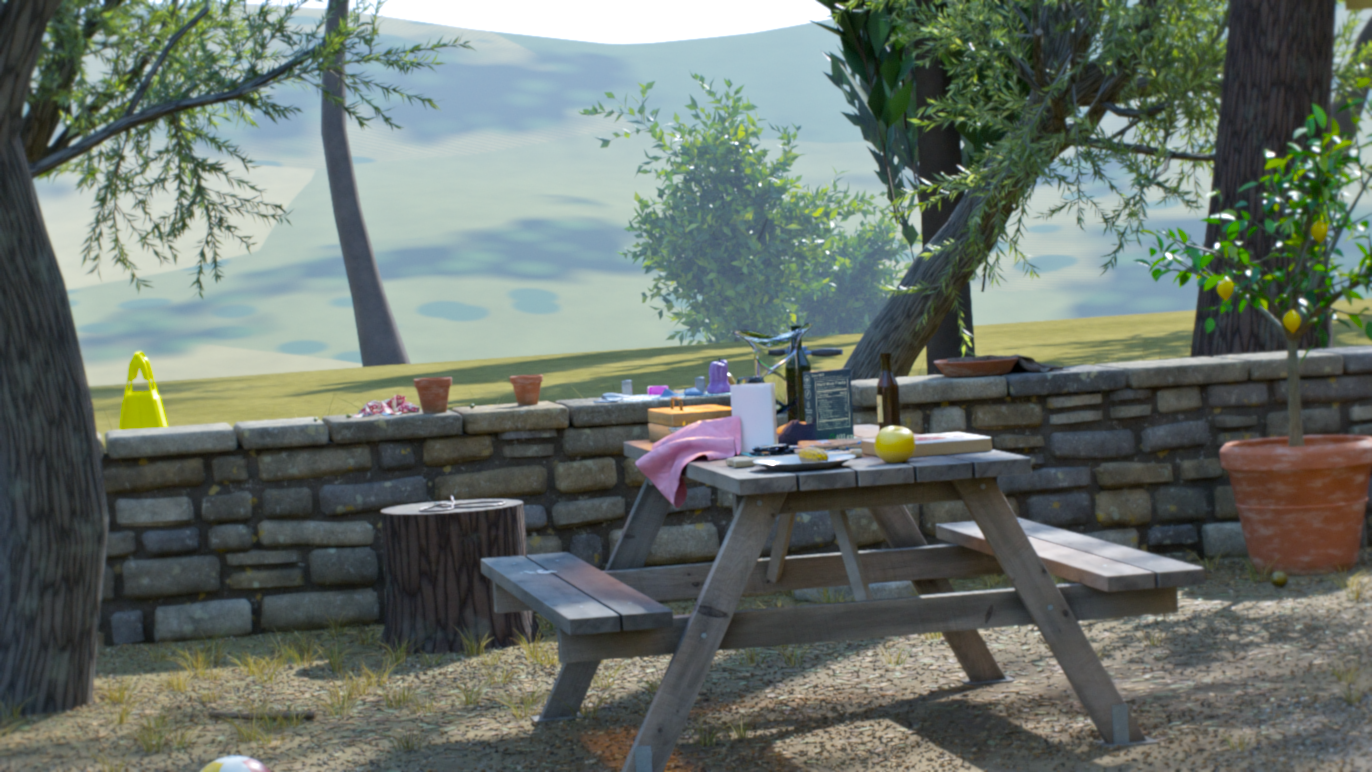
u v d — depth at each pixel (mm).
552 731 9221
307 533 11894
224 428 11887
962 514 12338
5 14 9542
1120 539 12466
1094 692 8469
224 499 11842
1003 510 8406
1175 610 8544
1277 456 11774
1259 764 8093
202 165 16335
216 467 11834
